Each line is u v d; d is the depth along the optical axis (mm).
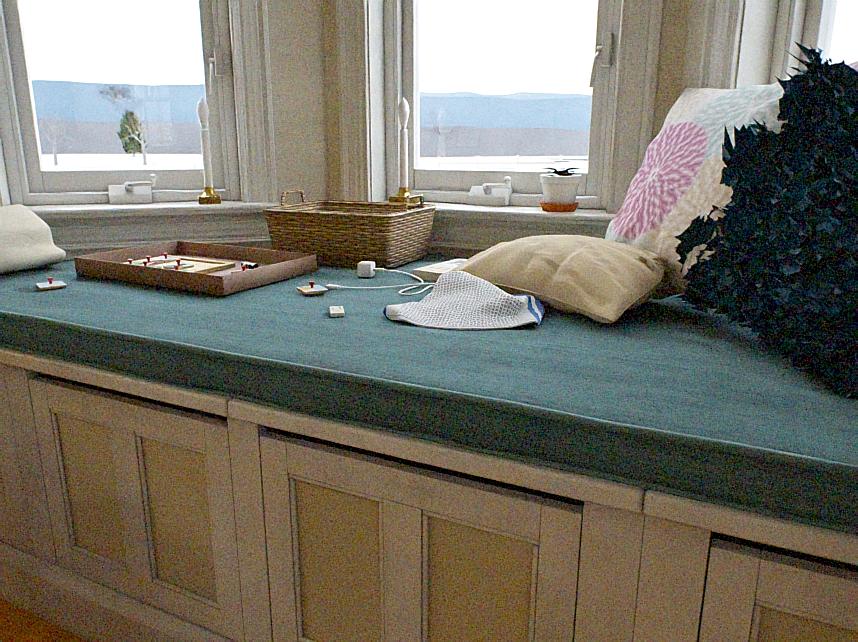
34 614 1418
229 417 1036
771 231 974
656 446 725
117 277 1457
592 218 1593
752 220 1019
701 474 708
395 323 1119
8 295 1344
